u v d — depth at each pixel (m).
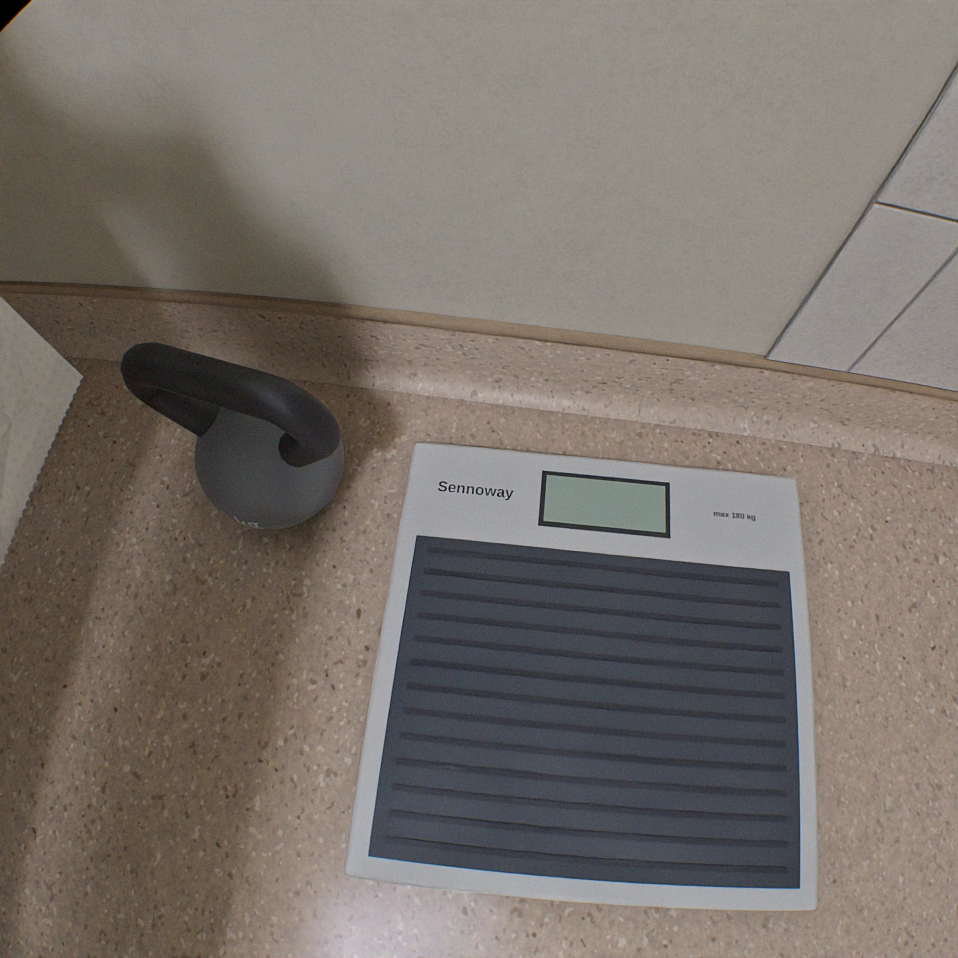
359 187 0.339
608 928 0.363
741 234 0.333
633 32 0.237
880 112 0.248
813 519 0.474
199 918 0.359
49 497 0.471
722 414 0.501
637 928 0.363
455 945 0.359
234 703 0.414
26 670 0.417
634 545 0.432
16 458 0.172
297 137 0.310
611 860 0.352
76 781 0.389
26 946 0.340
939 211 0.284
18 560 0.450
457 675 0.394
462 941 0.360
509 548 0.428
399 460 0.488
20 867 0.363
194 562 0.453
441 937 0.360
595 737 0.380
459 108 0.284
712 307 0.394
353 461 0.487
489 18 0.240
